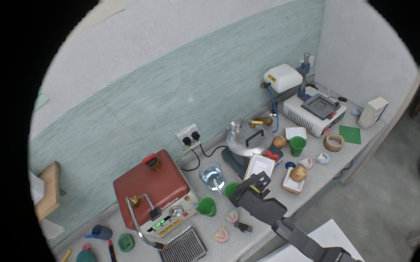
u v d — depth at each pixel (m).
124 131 0.728
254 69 0.934
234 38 0.749
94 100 0.581
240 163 0.894
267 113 1.212
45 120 0.509
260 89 1.063
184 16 0.584
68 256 0.853
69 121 0.566
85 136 0.636
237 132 0.832
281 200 0.871
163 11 0.535
